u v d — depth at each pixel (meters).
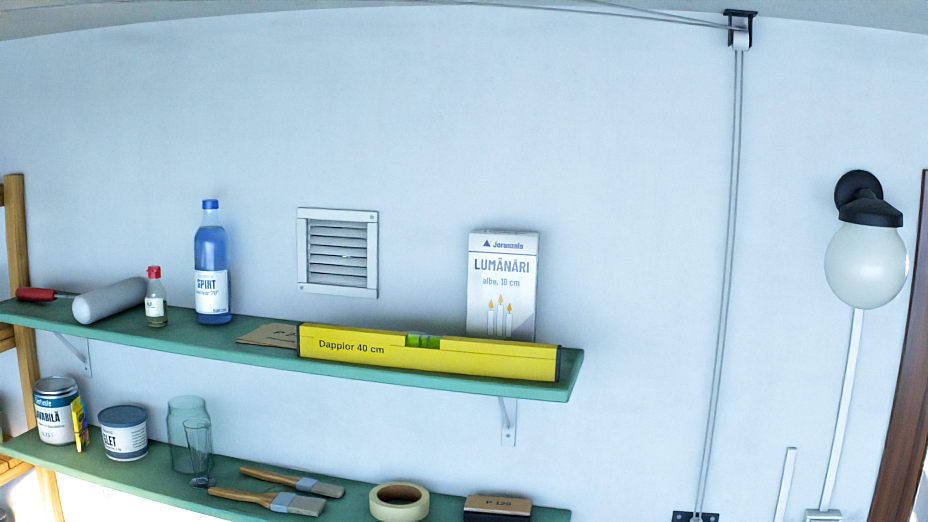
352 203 1.353
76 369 1.572
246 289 1.430
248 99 1.367
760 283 1.215
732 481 1.277
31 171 1.519
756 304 1.222
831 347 1.202
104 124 1.452
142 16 1.295
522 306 1.238
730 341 1.241
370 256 1.348
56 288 1.549
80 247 1.514
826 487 1.227
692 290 1.243
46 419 1.436
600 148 1.241
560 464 1.343
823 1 0.929
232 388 1.474
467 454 1.380
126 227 1.475
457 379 1.136
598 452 1.324
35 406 1.445
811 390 1.221
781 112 1.164
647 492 1.315
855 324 1.175
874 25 1.073
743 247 1.213
